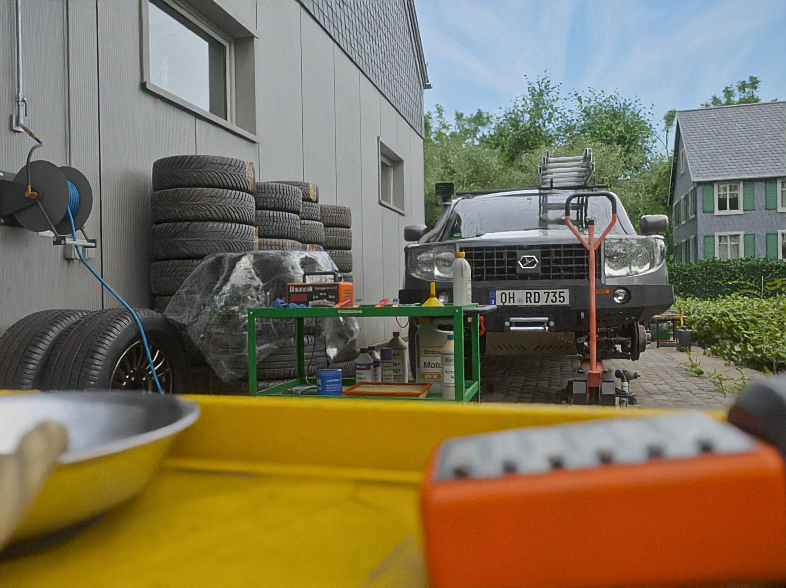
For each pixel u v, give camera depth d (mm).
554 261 4386
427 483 160
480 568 152
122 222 3780
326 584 173
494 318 4178
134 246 3882
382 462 272
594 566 148
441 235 5870
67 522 191
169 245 3660
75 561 191
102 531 215
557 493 150
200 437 295
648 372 6265
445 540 153
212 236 3664
